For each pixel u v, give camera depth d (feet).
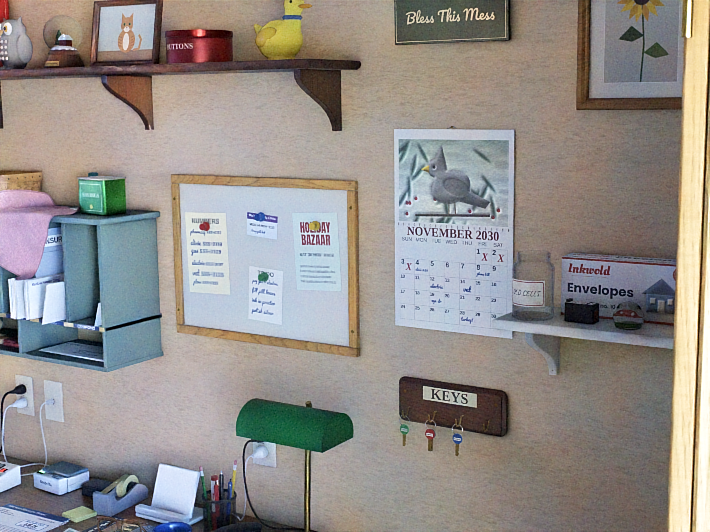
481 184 7.226
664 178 6.576
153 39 8.205
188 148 8.585
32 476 9.675
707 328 2.675
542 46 6.878
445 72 7.273
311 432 7.399
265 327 8.381
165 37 7.864
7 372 10.168
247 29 8.111
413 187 7.511
